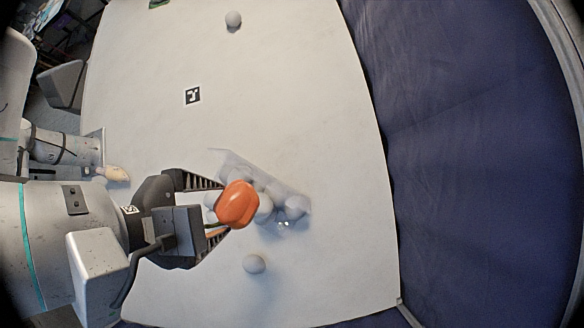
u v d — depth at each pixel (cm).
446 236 34.3
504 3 12.2
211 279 58.4
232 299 57.9
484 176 23.8
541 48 9.9
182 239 13.6
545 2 6.1
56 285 5.3
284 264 58.9
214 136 61.9
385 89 53.1
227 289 58.2
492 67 18.2
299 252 59.2
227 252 59.2
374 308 57.4
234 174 48.6
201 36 64.8
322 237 59.5
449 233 33.3
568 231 9.0
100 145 60.4
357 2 52.7
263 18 65.1
